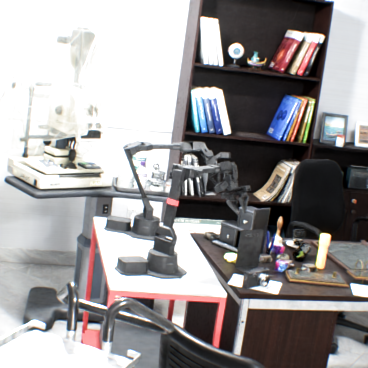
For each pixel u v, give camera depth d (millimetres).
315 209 4917
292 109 5404
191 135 5536
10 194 5356
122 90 5378
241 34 5454
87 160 5432
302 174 4809
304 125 5450
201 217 5696
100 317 4601
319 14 5462
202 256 3623
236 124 5597
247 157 5675
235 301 3356
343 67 5728
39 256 5490
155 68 5397
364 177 5727
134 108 5427
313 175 4889
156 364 3611
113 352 3673
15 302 4750
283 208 5836
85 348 2133
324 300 3323
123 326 3993
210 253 3702
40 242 5484
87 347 2141
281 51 5418
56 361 2029
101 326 3973
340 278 3521
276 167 5672
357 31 5690
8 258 5440
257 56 5518
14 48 5137
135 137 5476
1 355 2013
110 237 3719
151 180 4469
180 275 3293
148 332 3962
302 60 5335
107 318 2132
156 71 5404
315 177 4904
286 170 5504
